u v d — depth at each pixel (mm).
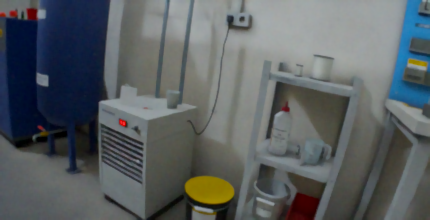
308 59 1272
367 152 1188
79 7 1357
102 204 1359
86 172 1657
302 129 1340
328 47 1214
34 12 1656
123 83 1948
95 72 1582
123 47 1896
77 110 1524
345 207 1274
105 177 1344
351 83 1165
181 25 1610
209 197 1234
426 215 1067
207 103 1601
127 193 1266
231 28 1450
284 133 1151
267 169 1471
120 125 1201
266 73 1066
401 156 1104
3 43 1513
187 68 1635
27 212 1122
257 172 1505
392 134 1065
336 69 1212
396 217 654
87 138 2219
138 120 1133
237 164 1562
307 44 1262
